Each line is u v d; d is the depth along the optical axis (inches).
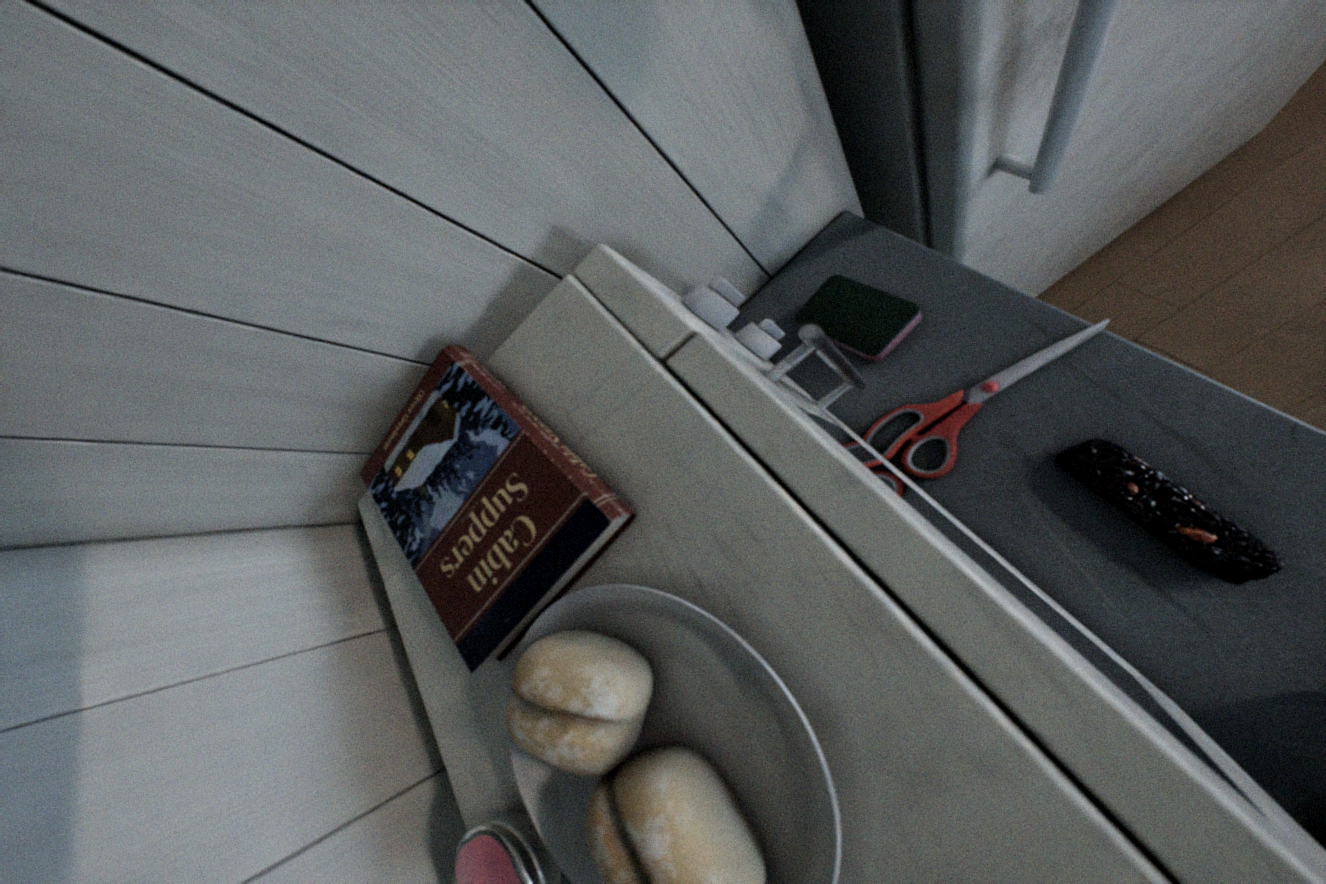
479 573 10.64
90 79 6.76
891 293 17.37
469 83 9.13
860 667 6.93
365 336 12.42
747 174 14.77
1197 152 31.94
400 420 13.56
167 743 10.97
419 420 13.00
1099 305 41.15
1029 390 14.67
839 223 18.87
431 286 12.24
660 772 6.91
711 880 5.96
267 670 13.30
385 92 8.58
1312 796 10.69
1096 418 13.71
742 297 12.86
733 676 7.56
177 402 11.25
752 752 7.32
